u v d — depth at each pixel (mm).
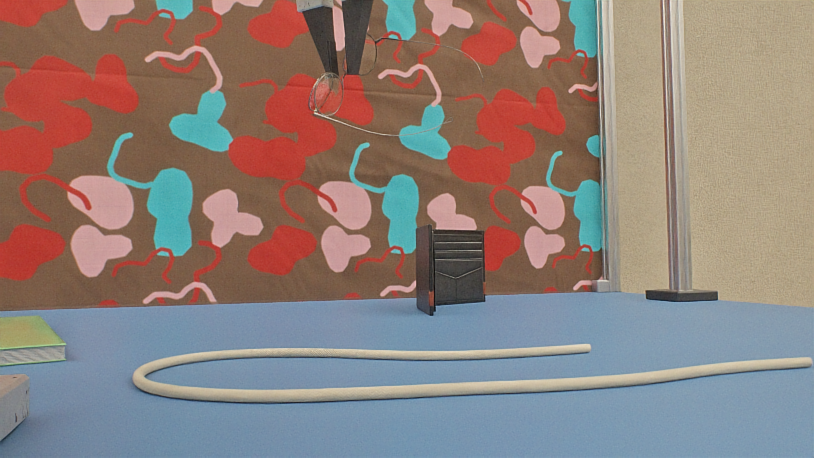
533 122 964
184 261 806
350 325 549
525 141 959
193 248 810
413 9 915
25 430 222
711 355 366
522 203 952
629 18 1170
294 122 856
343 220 870
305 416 238
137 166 795
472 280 786
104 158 784
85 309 756
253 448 199
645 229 1159
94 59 786
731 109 1237
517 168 953
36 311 734
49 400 269
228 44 835
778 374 307
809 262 1283
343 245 868
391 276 886
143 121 800
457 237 777
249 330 520
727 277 1214
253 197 835
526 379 303
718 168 1220
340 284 864
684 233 793
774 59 1279
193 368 344
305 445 201
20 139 757
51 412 248
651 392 271
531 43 970
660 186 1174
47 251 760
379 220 885
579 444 199
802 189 1287
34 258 756
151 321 603
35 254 756
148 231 795
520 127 957
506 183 946
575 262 974
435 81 920
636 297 849
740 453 188
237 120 834
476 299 791
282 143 850
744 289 1226
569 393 272
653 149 1173
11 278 748
